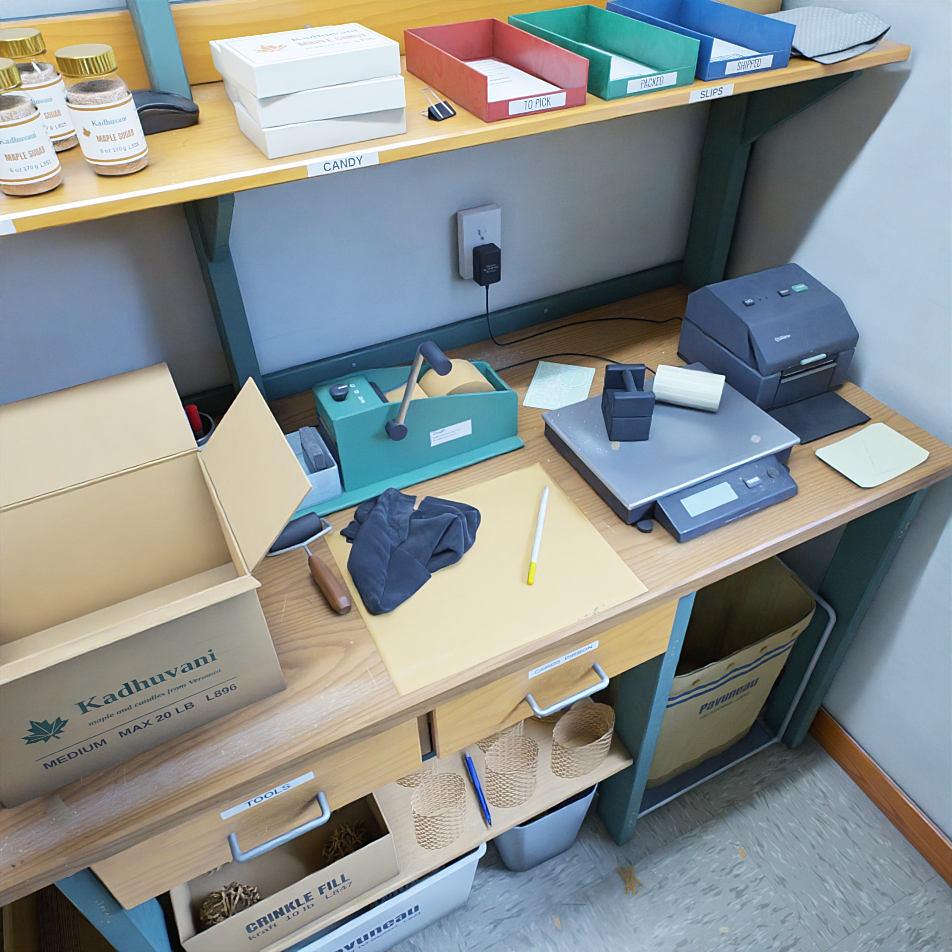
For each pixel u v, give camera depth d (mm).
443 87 978
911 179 1217
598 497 1189
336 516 1166
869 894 1606
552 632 1002
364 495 1185
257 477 857
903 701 1585
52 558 955
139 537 997
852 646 1666
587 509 1170
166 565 1044
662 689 1292
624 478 1142
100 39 953
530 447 1280
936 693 1501
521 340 1520
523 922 1575
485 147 1310
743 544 1112
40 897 1280
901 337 1321
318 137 837
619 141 1425
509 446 1267
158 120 882
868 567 1434
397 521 1134
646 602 1047
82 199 754
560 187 1425
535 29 1038
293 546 1081
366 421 1124
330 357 1406
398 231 1327
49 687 767
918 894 1606
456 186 1328
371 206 1278
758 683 1626
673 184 1542
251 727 908
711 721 1632
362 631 1008
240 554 834
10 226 733
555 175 1405
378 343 1439
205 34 999
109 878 876
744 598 1740
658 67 1044
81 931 1246
